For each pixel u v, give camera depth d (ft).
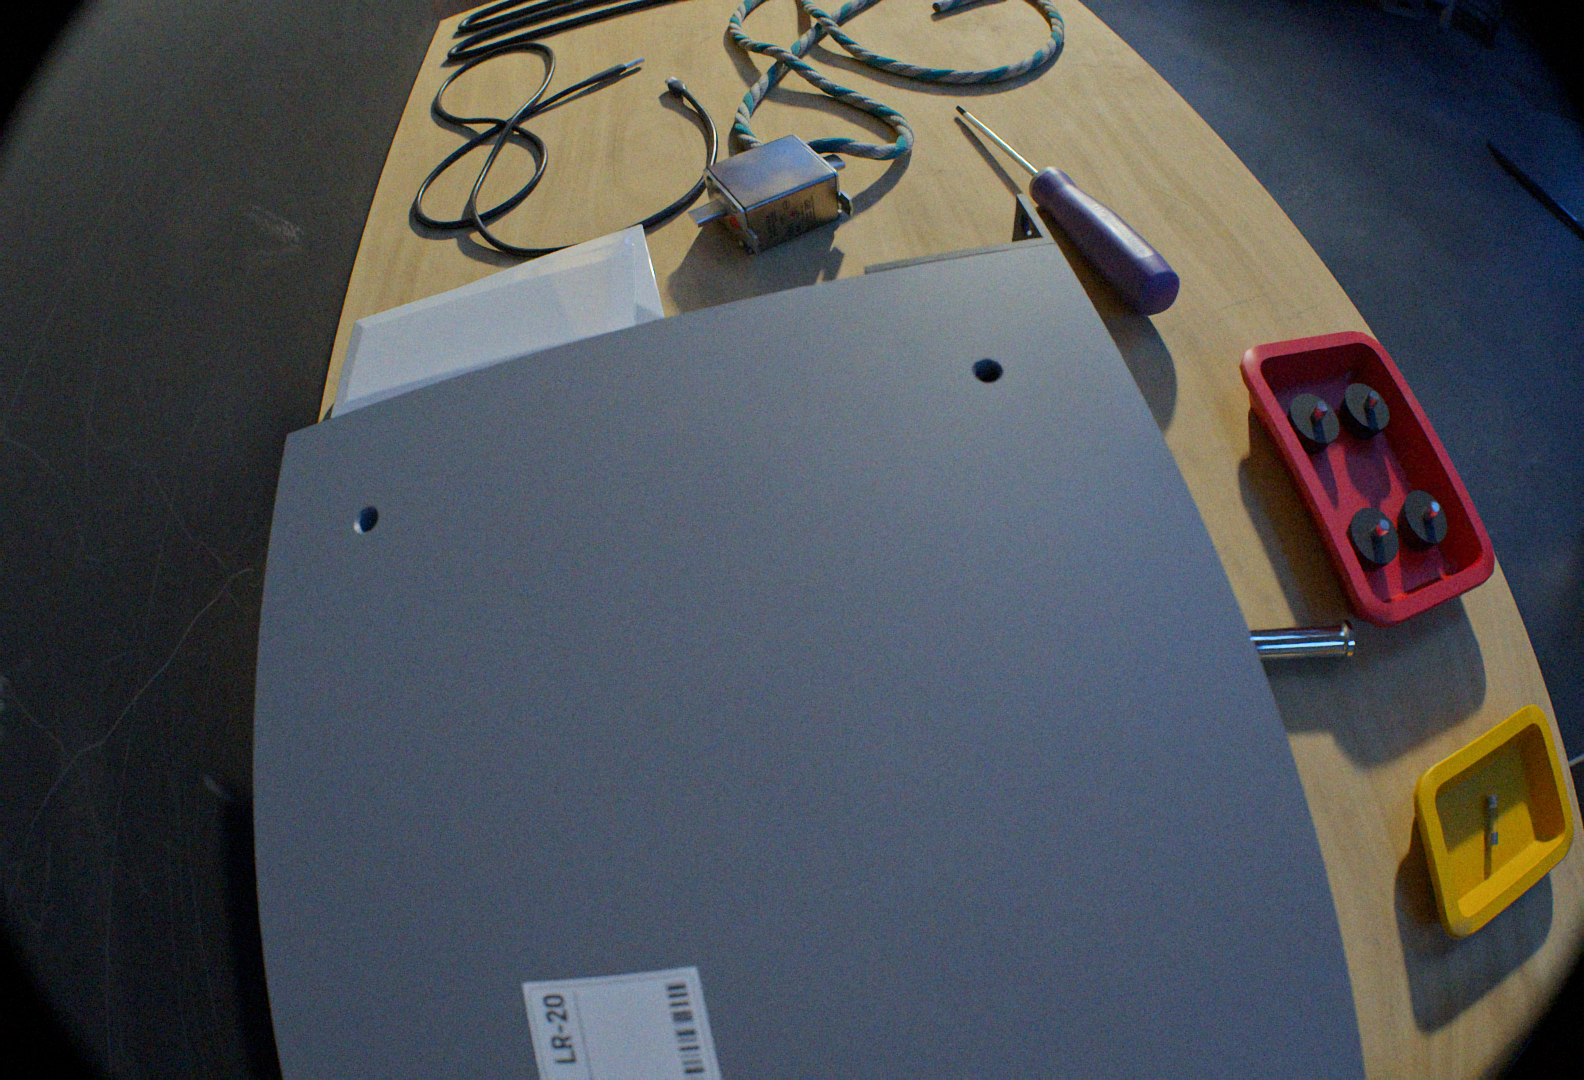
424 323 1.118
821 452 0.675
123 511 0.660
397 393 1.059
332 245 1.273
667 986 0.485
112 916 0.478
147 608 0.678
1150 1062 0.420
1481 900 0.597
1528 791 0.664
